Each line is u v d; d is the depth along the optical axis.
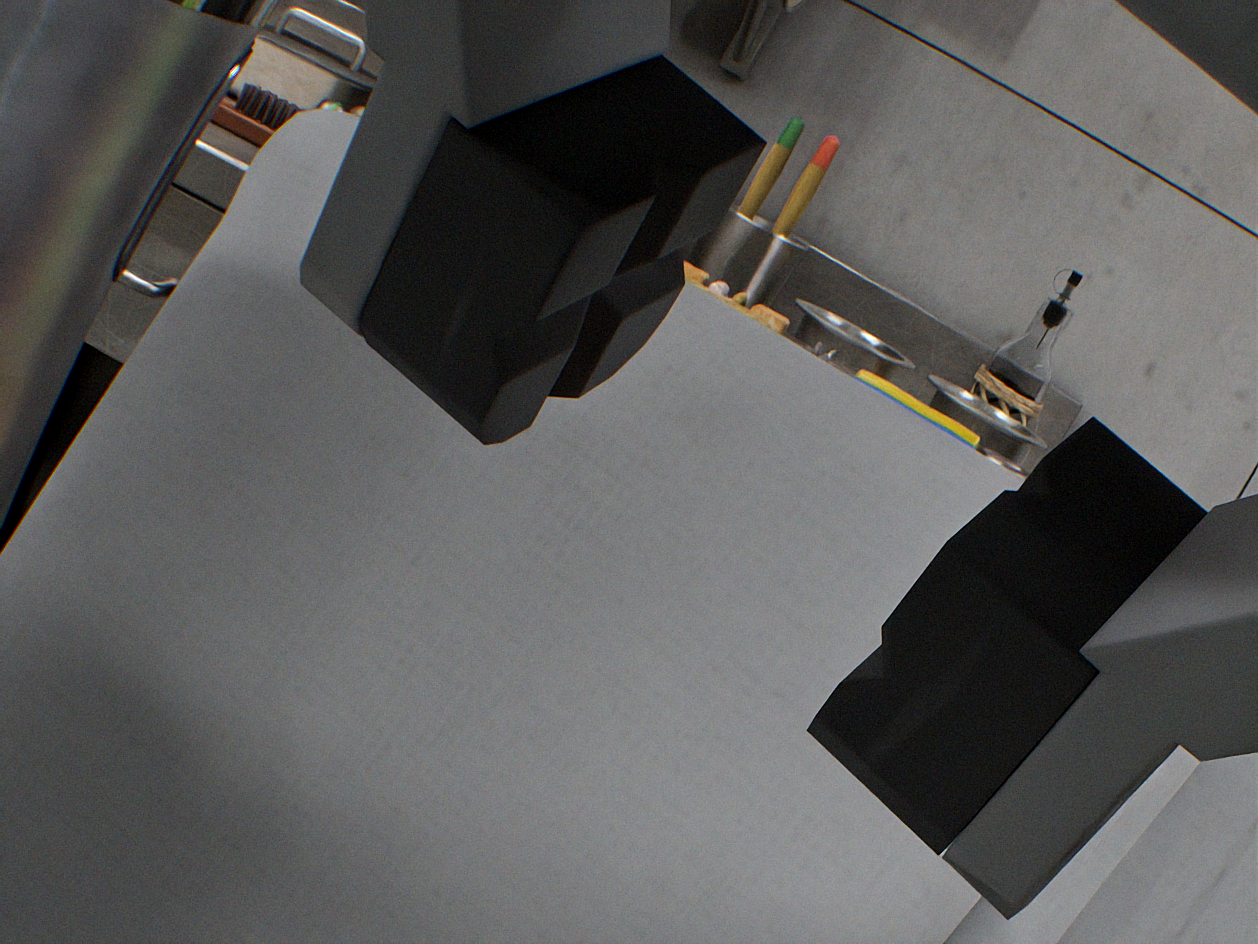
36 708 0.192
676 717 0.185
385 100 0.102
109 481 0.196
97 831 0.192
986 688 0.102
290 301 0.198
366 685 0.191
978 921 0.181
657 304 0.120
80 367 2.330
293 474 0.195
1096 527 0.106
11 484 0.337
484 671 0.190
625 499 0.190
